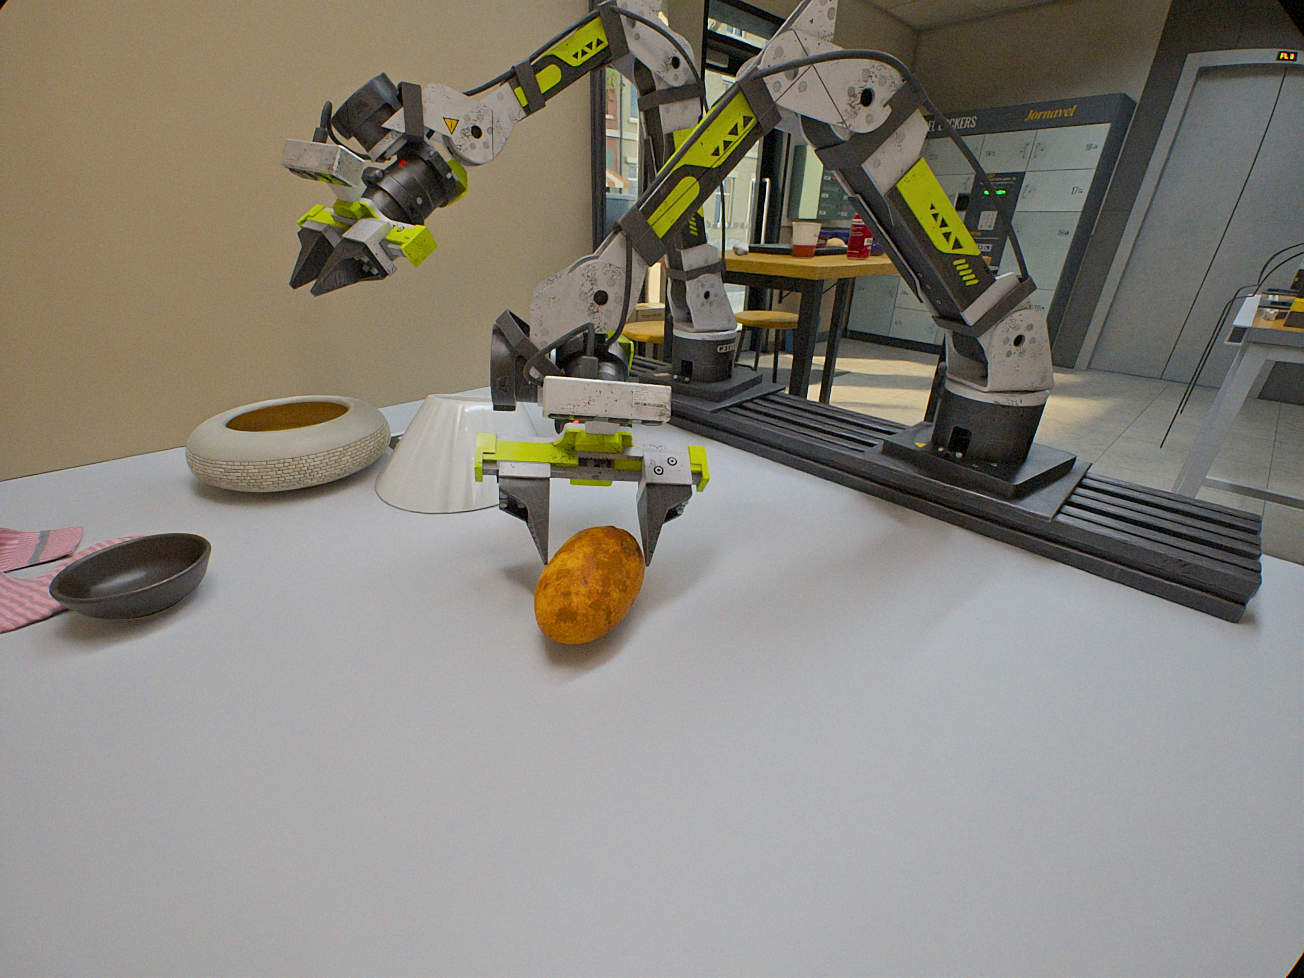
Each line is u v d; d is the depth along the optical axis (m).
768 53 0.389
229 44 0.621
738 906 0.246
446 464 0.575
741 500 0.607
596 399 0.387
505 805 0.286
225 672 0.364
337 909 0.242
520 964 0.226
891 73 0.406
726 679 0.369
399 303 0.835
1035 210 4.246
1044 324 0.514
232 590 0.442
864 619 0.429
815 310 1.424
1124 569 0.475
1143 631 0.424
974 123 4.381
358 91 0.527
